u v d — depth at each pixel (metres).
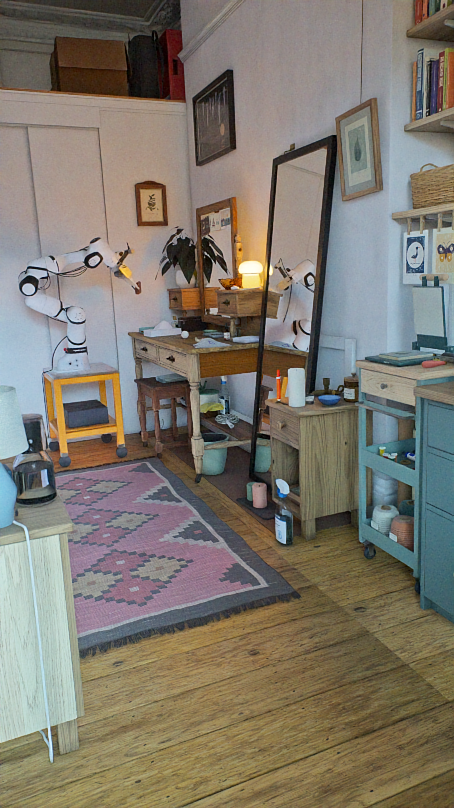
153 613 2.046
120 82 4.055
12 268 3.955
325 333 2.885
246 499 3.019
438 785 1.348
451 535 1.844
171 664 1.790
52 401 3.983
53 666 1.406
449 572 1.873
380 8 2.281
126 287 4.220
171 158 4.189
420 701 1.600
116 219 4.116
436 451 1.859
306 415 2.410
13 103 3.757
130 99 4.011
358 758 1.426
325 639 1.877
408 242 2.323
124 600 2.138
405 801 1.312
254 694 1.650
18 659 1.371
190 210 4.303
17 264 3.963
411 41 2.277
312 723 1.538
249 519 2.798
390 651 1.807
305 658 1.790
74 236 4.041
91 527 2.772
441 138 2.402
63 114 3.875
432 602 2.011
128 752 1.473
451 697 1.611
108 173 4.045
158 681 1.720
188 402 3.795
